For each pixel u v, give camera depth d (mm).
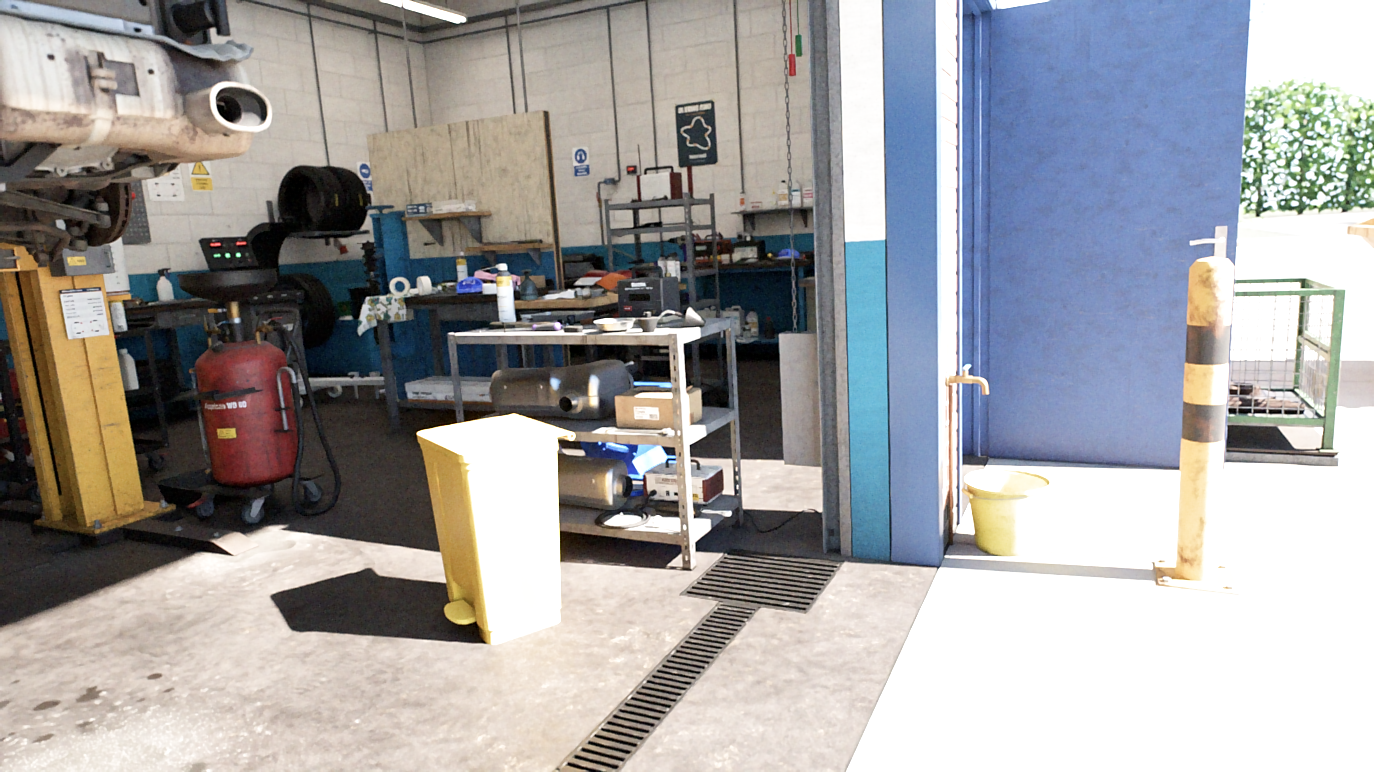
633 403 3124
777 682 2264
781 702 2167
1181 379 3807
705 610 2722
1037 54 3814
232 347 3846
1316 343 4041
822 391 3053
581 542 3402
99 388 3759
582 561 3200
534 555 2602
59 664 2615
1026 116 3879
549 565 2639
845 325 2940
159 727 2224
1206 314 2551
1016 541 2977
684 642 2528
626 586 2946
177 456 5357
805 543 3247
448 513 2648
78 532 3756
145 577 3304
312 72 8116
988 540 3024
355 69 8580
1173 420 3851
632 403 3126
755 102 7921
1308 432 4123
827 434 3100
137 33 1673
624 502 3392
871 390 2943
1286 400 4032
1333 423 3772
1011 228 3994
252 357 3841
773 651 2431
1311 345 4091
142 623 2879
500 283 3477
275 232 7555
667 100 8297
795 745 1984
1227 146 3573
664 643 2518
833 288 2990
